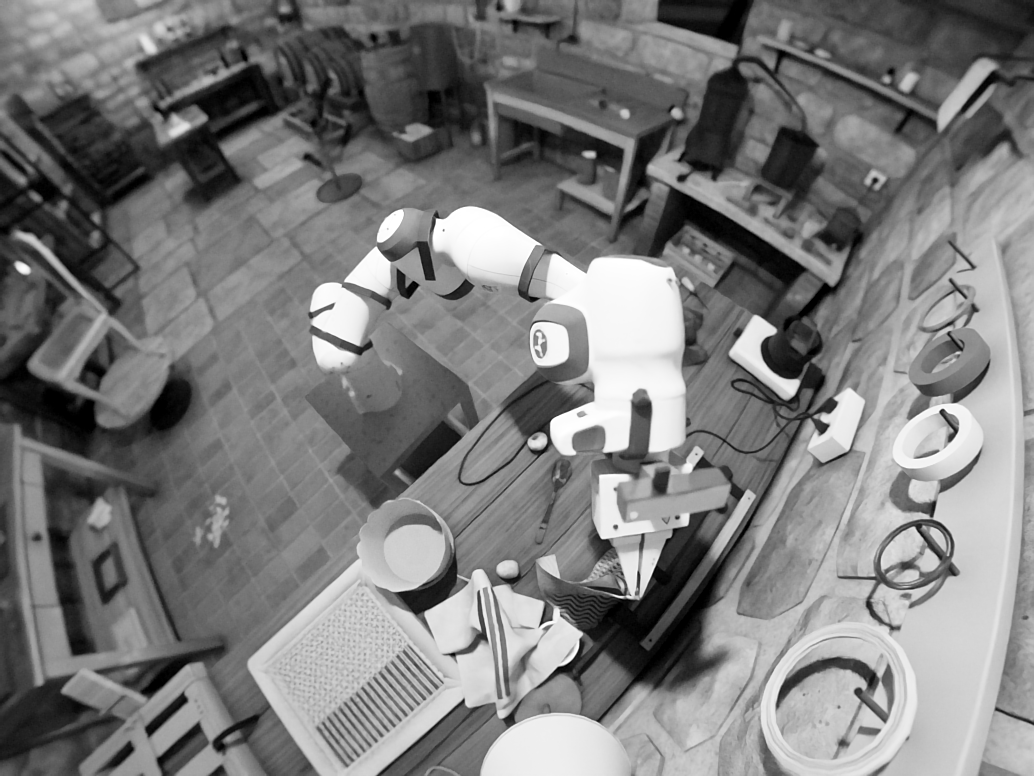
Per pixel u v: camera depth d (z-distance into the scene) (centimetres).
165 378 162.4
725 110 144.0
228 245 268.4
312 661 64.3
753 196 172.4
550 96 241.9
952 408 29.2
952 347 35.8
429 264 59.7
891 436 47.7
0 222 184.1
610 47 189.7
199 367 205.5
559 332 34.9
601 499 33.3
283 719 55.7
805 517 59.3
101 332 128.0
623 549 35.4
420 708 59.4
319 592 72.0
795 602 45.2
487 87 218.6
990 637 15.4
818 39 114.0
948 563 20.5
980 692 13.7
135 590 115.5
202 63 337.0
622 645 67.6
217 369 204.5
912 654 20.1
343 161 325.8
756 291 233.1
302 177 315.9
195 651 111.3
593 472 36.3
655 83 188.4
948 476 28.8
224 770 49.8
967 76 52.2
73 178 298.0
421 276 62.5
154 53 278.9
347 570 73.0
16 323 122.1
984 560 19.4
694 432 90.6
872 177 134.6
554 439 32.9
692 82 175.1
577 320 33.5
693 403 94.9
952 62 83.7
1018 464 21.4
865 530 40.2
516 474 86.6
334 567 75.1
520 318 219.1
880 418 54.3
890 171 129.2
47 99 224.1
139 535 150.2
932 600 21.8
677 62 170.4
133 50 268.6
